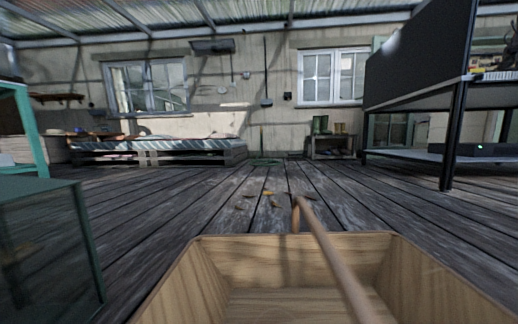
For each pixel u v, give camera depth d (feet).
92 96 8.155
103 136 8.480
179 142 5.525
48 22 6.540
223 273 1.011
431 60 2.835
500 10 6.169
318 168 5.089
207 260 1.022
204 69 7.514
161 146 5.590
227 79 7.511
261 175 4.256
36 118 8.602
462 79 2.385
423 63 2.994
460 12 2.368
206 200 2.572
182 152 7.080
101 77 7.954
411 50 3.260
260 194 2.872
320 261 1.043
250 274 1.008
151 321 0.627
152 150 5.599
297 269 1.021
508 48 3.100
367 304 0.328
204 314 0.767
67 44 7.700
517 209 2.067
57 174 4.897
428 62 2.893
